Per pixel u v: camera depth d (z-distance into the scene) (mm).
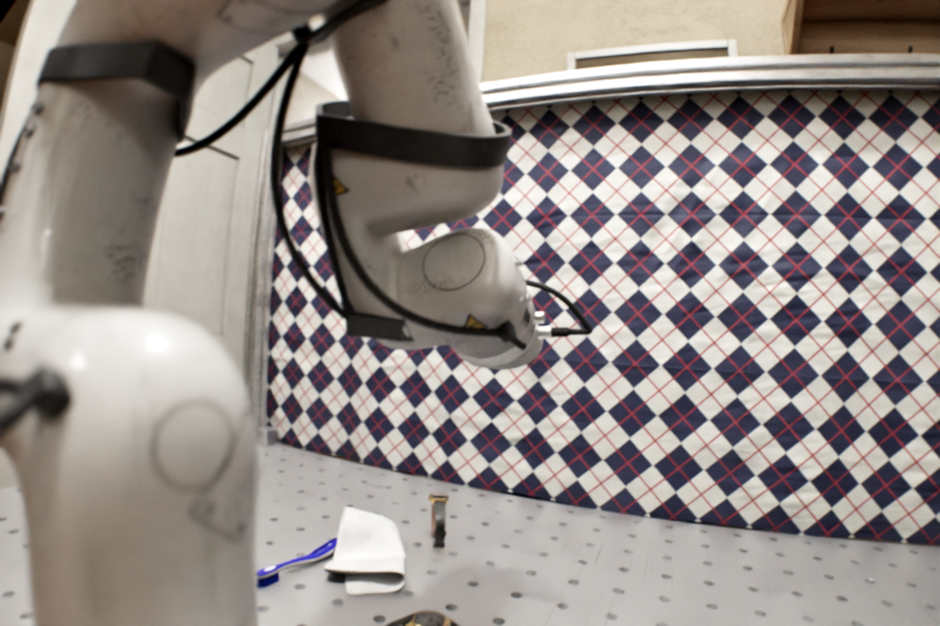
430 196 268
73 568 103
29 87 852
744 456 642
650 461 694
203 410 126
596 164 739
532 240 785
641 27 1117
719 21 1039
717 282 666
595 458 726
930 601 394
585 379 739
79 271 189
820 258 601
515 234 797
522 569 522
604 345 727
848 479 579
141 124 208
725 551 562
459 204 276
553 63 1208
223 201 1484
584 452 735
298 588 451
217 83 1394
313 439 961
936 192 533
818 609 408
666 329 693
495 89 766
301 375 977
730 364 656
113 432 108
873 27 880
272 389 1017
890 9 830
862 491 572
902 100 549
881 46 875
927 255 539
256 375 978
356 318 316
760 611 419
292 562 471
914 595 410
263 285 996
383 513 666
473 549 569
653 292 702
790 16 901
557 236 765
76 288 186
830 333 594
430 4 220
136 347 119
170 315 136
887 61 522
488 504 730
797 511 602
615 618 428
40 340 125
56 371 106
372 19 216
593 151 741
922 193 541
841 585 450
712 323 669
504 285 303
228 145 1461
